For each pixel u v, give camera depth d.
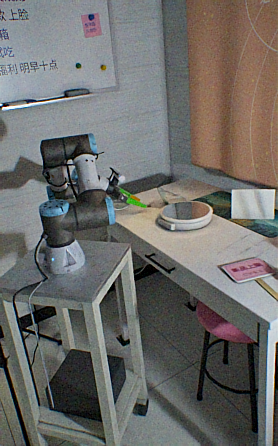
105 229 2.294
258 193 1.469
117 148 2.166
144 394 1.593
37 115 1.887
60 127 1.962
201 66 1.808
